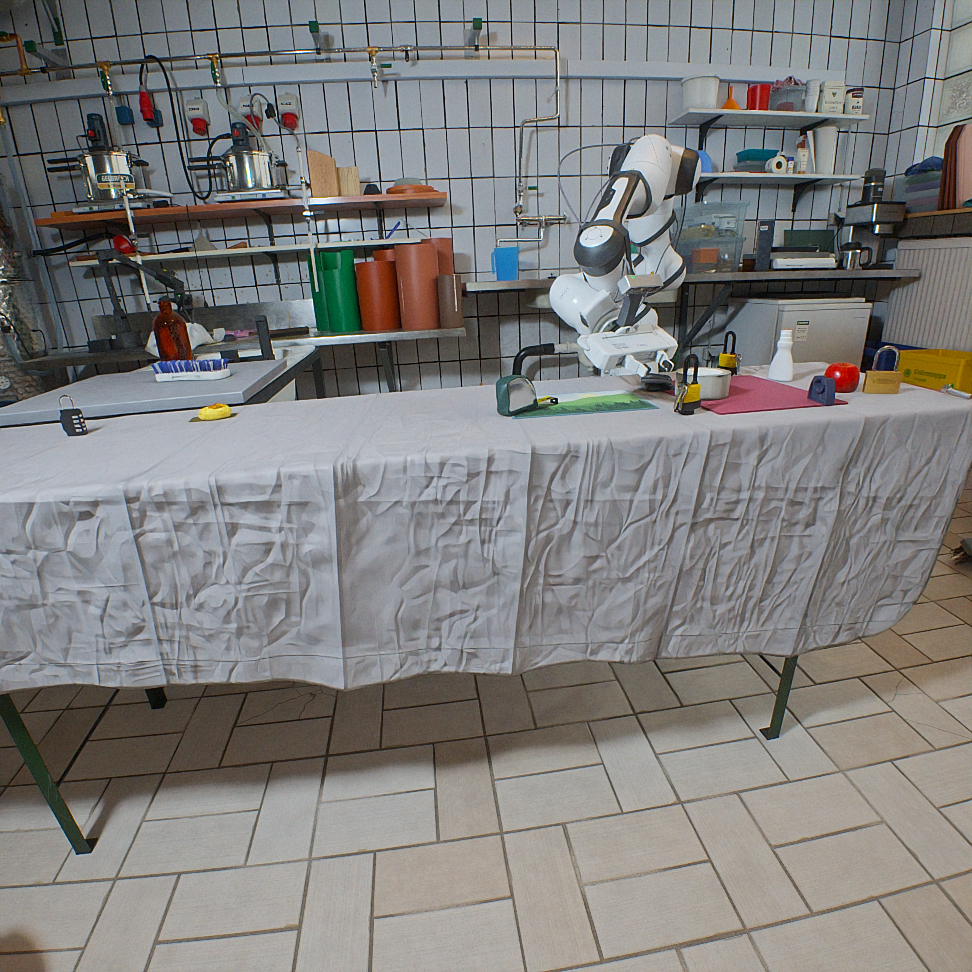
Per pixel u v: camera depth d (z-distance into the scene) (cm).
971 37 258.1
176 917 88.8
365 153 278.4
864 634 107.6
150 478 74.8
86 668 81.5
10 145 254.2
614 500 85.8
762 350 298.3
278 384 165.8
